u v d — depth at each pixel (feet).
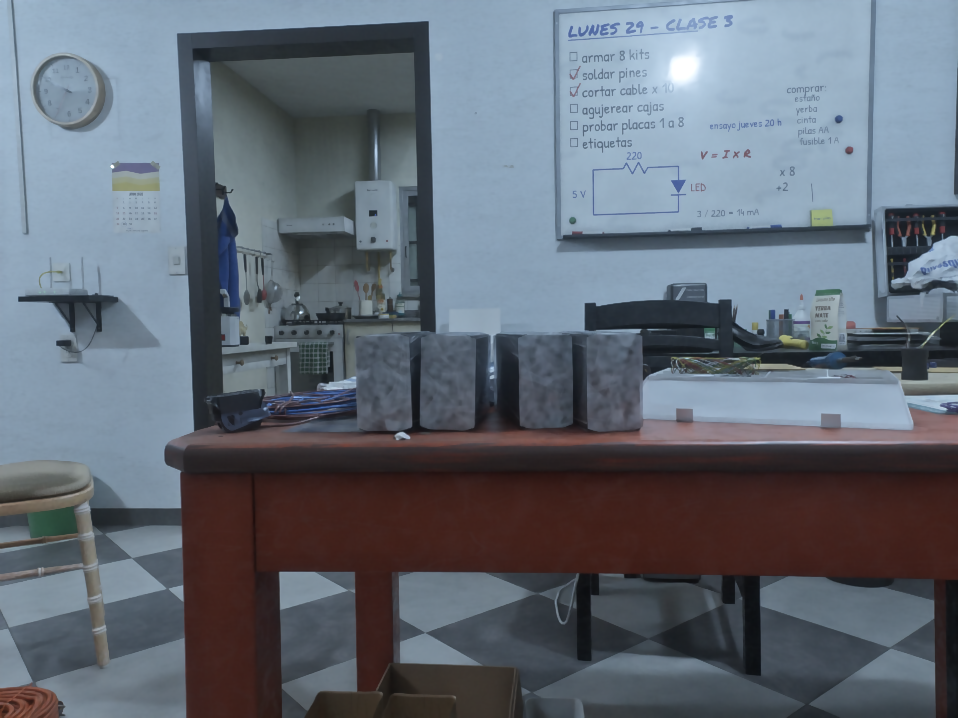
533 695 5.598
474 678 5.035
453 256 10.001
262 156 18.075
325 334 18.426
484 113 9.868
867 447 2.455
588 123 9.700
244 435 2.811
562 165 9.759
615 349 2.722
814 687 5.687
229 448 2.615
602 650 6.327
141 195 10.387
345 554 2.664
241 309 16.710
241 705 2.704
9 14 10.410
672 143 9.608
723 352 7.218
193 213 10.317
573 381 2.936
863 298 9.512
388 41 10.007
